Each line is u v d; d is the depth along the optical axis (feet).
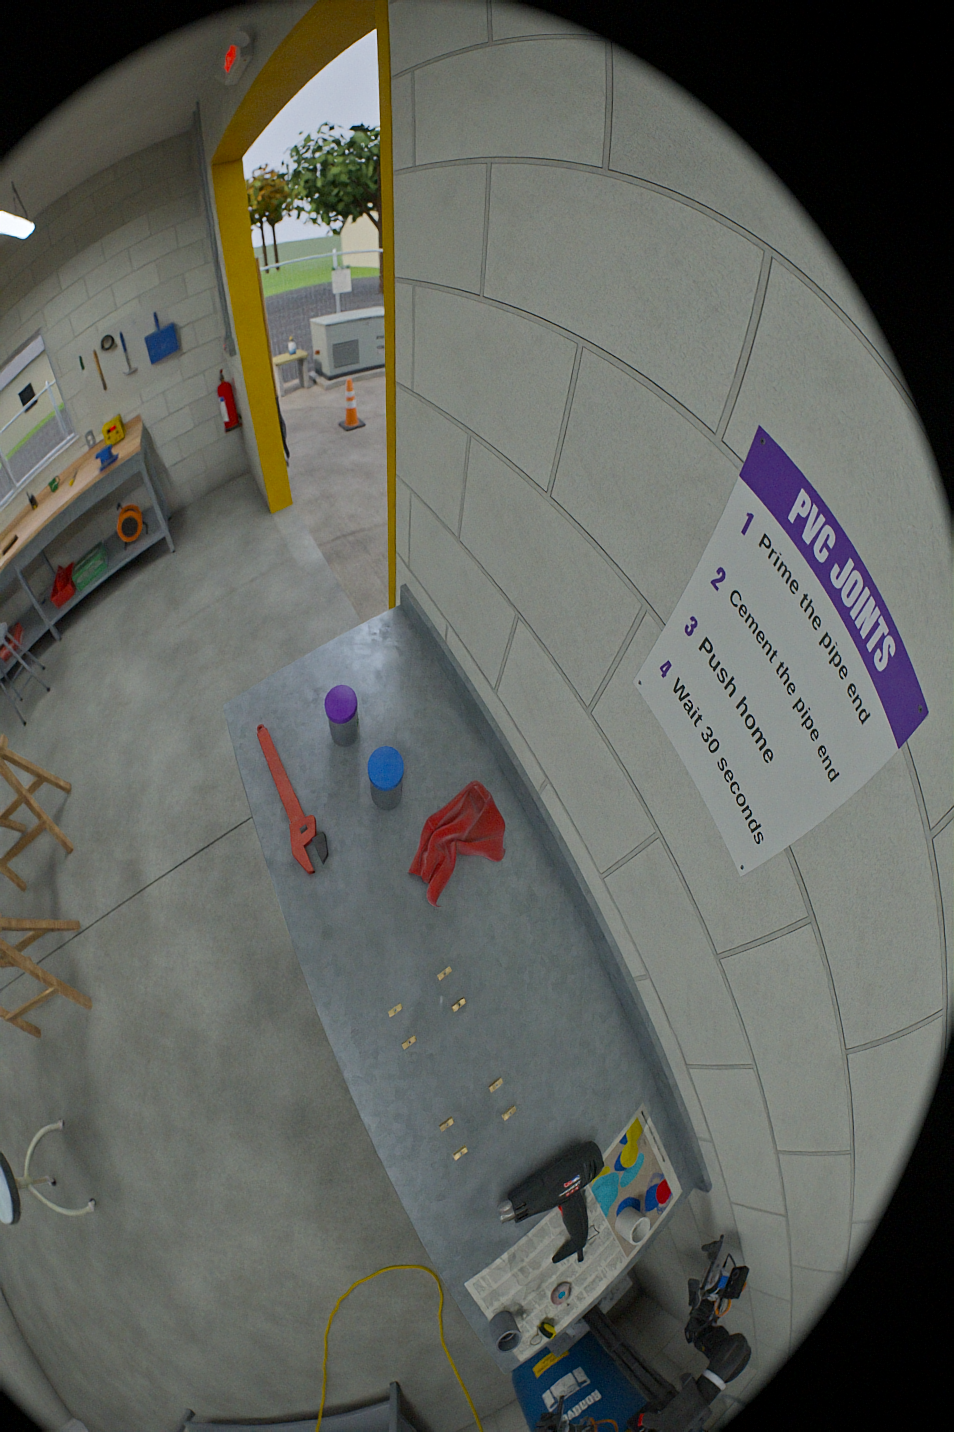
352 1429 1.682
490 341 1.327
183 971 5.053
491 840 2.582
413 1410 2.069
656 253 0.443
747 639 0.839
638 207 0.363
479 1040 2.179
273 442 7.920
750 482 0.608
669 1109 1.754
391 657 3.347
